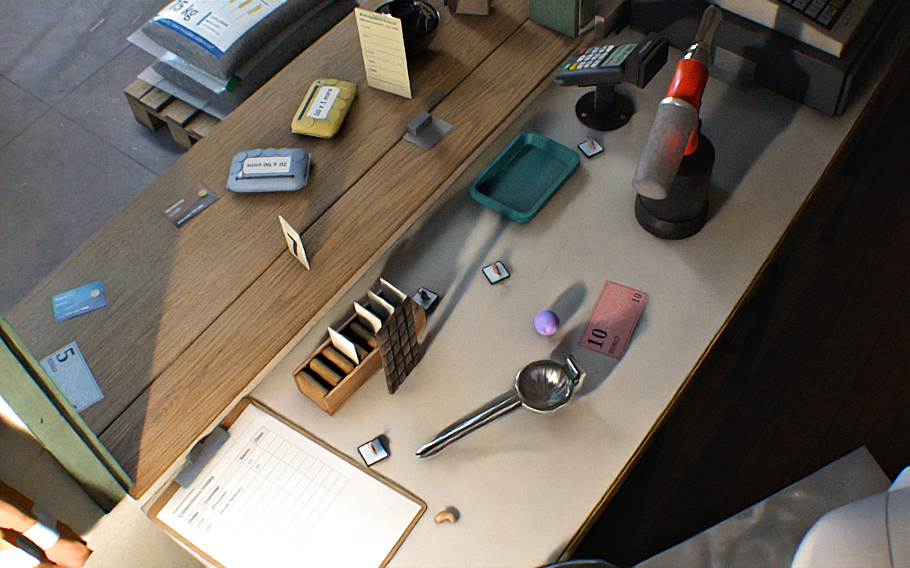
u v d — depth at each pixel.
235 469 1.316
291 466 1.314
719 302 1.431
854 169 2.276
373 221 1.514
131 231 1.537
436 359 1.407
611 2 1.775
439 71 1.709
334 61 1.746
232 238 1.513
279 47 2.883
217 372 1.368
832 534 0.618
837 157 1.606
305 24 2.939
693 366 1.370
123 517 1.274
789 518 1.305
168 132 3.049
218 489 1.299
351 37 1.783
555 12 1.722
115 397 1.353
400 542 1.241
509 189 1.586
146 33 2.869
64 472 1.126
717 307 1.426
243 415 1.367
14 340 0.964
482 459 1.308
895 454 2.224
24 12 3.525
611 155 1.620
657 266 1.478
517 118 1.685
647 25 1.769
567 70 1.619
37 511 1.029
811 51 1.585
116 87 3.204
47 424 1.053
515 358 1.399
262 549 1.244
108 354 1.398
